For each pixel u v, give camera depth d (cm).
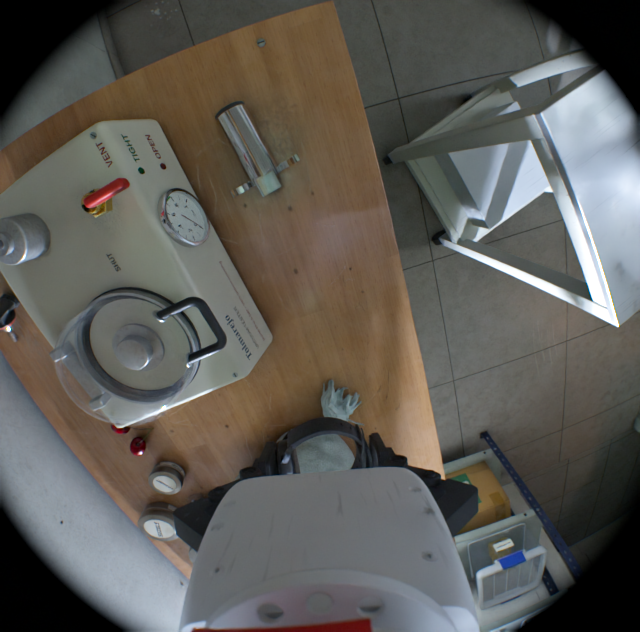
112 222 24.9
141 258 26.2
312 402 41.7
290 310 36.8
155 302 26.5
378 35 97.3
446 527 11.1
